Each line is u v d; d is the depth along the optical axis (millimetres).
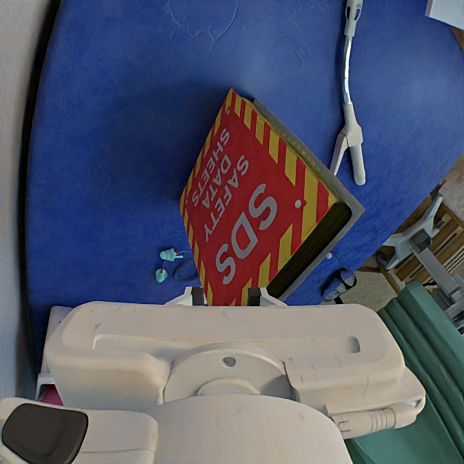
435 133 677
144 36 335
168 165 511
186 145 493
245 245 353
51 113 365
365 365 120
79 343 126
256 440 60
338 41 420
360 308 173
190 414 68
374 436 1203
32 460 52
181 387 118
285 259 288
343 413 110
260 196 336
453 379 1052
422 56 480
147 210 570
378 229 954
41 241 526
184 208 545
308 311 171
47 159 414
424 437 1085
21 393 616
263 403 72
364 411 107
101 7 285
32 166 413
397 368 117
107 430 66
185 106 438
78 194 485
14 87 284
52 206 481
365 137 612
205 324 155
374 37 427
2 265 416
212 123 477
